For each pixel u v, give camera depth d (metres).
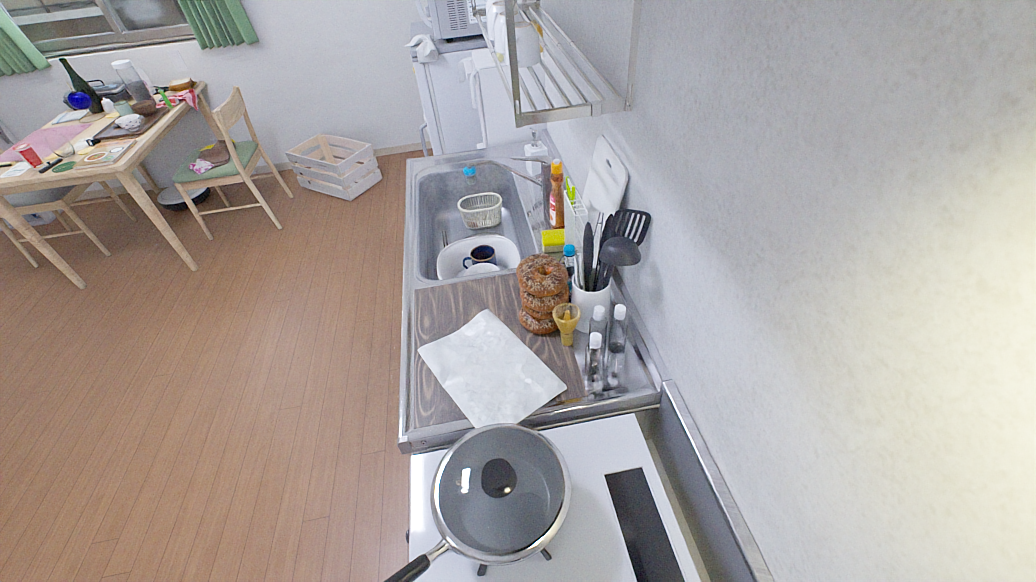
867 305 0.403
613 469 0.823
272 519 1.601
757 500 0.654
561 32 1.185
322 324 2.280
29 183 2.153
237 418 1.916
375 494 1.637
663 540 0.733
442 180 1.702
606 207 1.040
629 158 0.929
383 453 1.750
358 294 2.422
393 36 3.055
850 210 0.403
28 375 2.184
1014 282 0.287
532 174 1.597
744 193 0.556
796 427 0.535
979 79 0.287
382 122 3.421
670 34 0.671
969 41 0.289
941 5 0.301
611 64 0.938
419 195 1.594
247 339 2.245
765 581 0.643
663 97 0.729
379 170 3.248
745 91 0.520
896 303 0.374
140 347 2.262
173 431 1.894
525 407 0.924
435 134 2.143
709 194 0.639
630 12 0.799
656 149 0.790
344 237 2.813
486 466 0.692
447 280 1.241
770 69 0.473
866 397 0.422
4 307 2.573
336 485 1.672
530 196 1.508
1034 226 0.272
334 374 2.045
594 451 0.850
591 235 0.918
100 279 2.694
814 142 0.431
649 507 0.771
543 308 0.995
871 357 0.408
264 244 2.825
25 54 2.735
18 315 2.513
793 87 0.446
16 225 2.324
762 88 0.491
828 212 0.429
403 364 1.032
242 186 3.393
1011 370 0.298
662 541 0.732
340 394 1.964
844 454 0.464
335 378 2.029
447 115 2.093
